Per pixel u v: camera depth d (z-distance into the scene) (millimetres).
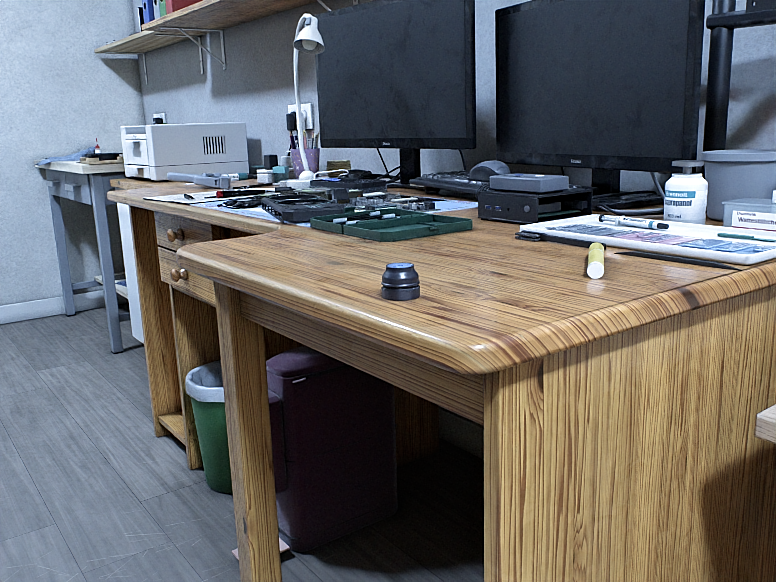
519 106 1435
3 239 3466
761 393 832
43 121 3485
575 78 1281
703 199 1005
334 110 1832
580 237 918
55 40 3459
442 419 2062
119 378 2683
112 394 2521
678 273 727
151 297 2074
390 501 1669
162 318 2104
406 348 572
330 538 1581
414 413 1924
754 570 900
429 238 997
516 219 1098
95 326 3415
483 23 1706
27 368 2833
